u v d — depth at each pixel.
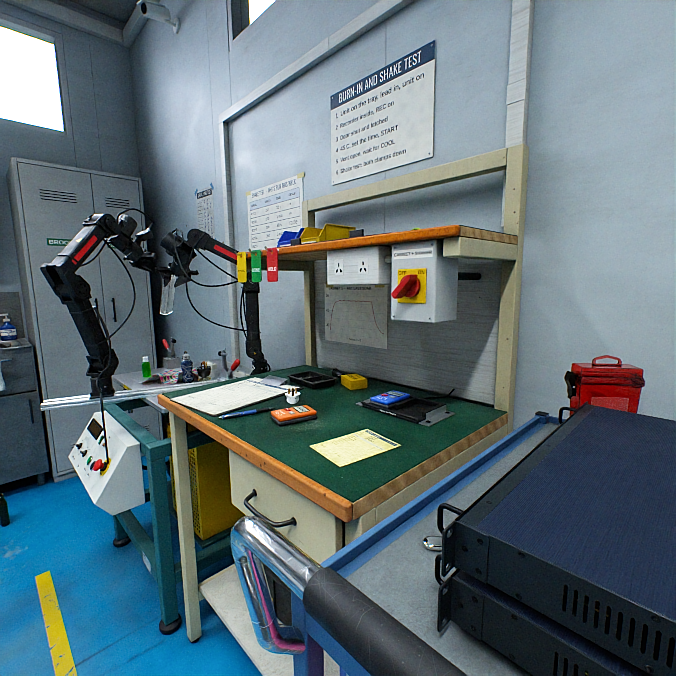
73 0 2.438
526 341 0.944
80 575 1.539
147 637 1.264
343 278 0.917
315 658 0.395
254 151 1.708
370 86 1.198
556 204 0.863
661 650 0.235
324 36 1.322
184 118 2.180
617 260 0.793
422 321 0.767
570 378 0.691
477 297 0.975
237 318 1.983
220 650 1.215
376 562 0.433
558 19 0.821
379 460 0.680
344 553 0.431
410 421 0.865
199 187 2.139
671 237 0.728
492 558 0.310
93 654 1.208
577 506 0.347
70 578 1.523
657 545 0.295
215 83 1.888
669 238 0.730
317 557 0.630
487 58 0.936
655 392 0.772
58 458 2.262
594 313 0.833
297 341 1.632
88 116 2.567
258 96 1.594
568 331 0.874
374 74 1.182
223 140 1.839
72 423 2.293
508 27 0.894
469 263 0.980
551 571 0.278
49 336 2.174
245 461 0.778
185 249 1.384
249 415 0.922
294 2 1.412
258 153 1.687
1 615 1.356
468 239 0.708
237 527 0.307
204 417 0.913
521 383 0.964
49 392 2.200
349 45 1.246
